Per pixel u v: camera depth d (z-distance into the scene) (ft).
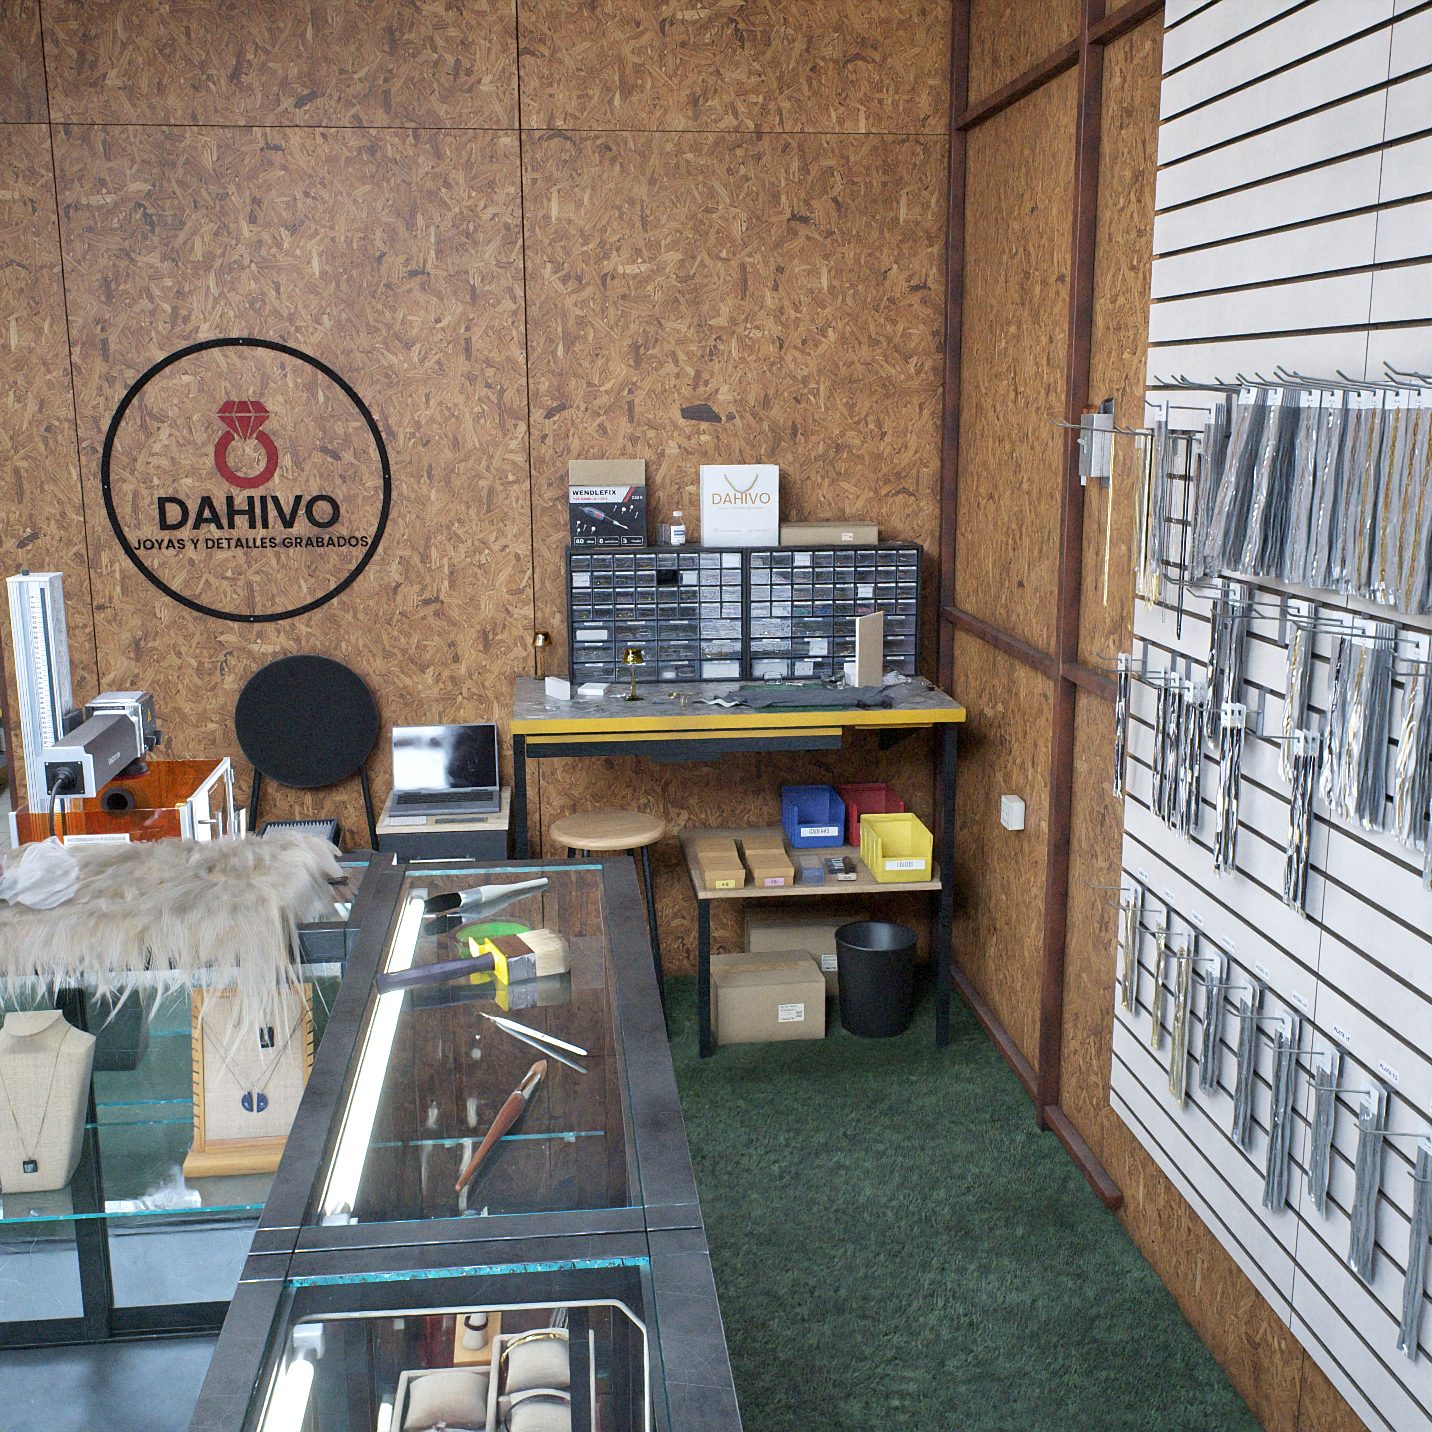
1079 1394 8.960
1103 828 10.915
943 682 14.936
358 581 14.280
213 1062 7.343
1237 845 8.230
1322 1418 7.959
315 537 14.159
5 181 13.281
